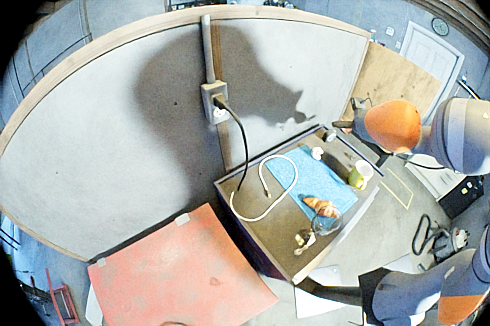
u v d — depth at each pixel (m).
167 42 0.247
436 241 1.105
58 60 0.625
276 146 0.818
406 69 0.581
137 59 0.230
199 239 0.567
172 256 0.509
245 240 0.749
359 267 1.180
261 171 0.700
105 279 0.367
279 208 0.597
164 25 0.213
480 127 0.074
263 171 0.701
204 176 0.626
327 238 0.522
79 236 0.330
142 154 0.385
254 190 0.641
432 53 1.127
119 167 0.352
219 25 0.282
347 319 0.852
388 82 0.723
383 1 1.197
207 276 0.479
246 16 0.296
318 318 0.901
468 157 0.103
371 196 0.691
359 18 1.759
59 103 0.144
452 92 1.100
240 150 0.660
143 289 0.396
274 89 0.541
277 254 0.488
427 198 1.631
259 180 0.672
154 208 0.550
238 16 0.286
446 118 0.139
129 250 0.486
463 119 0.104
